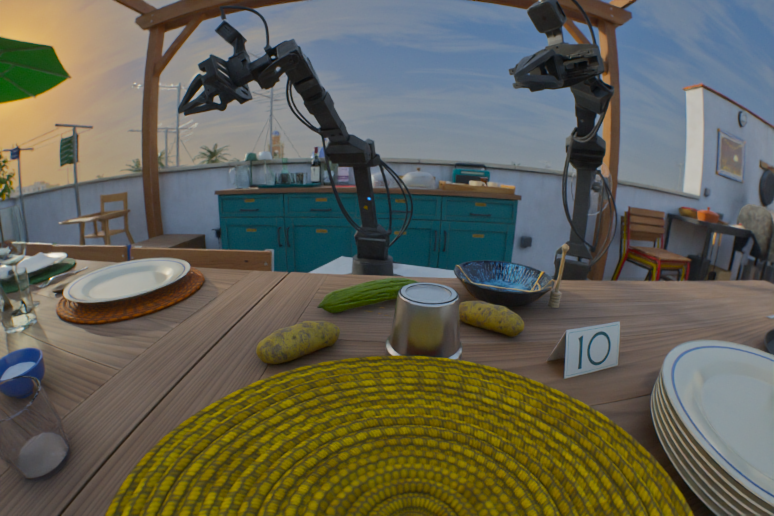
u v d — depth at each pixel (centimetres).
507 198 179.9
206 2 169.6
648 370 27.4
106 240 196.0
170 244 197.1
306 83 45.9
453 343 27.9
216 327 38.3
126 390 23.1
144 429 19.2
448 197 183.3
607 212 205.4
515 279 56.0
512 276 56.6
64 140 211.7
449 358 25.3
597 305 47.1
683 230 222.4
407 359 25.3
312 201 188.7
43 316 33.0
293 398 19.7
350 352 34.8
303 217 190.9
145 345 31.6
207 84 36.5
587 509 10.1
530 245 231.7
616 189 199.9
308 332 32.8
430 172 226.0
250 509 11.0
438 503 12.0
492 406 19.3
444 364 24.8
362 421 17.9
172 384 25.7
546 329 39.7
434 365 24.2
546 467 13.7
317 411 18.6
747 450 9.7
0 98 126.2
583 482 12.0
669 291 52.2
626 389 25.0
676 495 8.9
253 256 67.6
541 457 14.3
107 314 36.5
